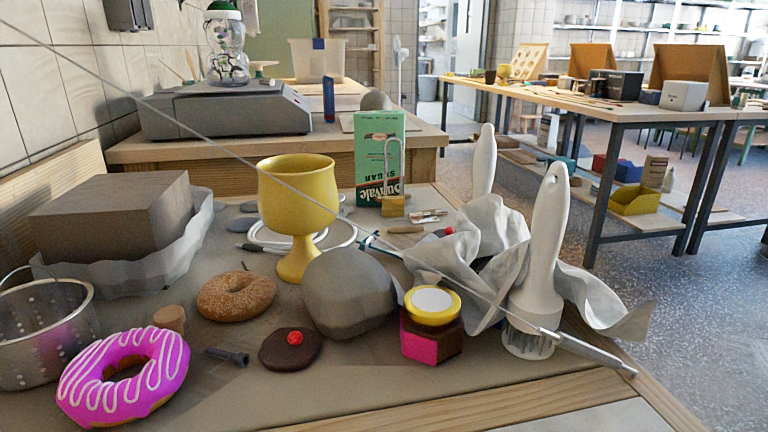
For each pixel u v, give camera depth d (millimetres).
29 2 586
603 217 1962
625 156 4255
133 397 309
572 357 394
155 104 787
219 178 849
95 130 768
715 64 1969
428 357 378
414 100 5678
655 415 329
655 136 4917
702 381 1364
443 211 718
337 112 1184
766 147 4634
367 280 410
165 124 805
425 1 8654
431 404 344
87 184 533
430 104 7933
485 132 500
